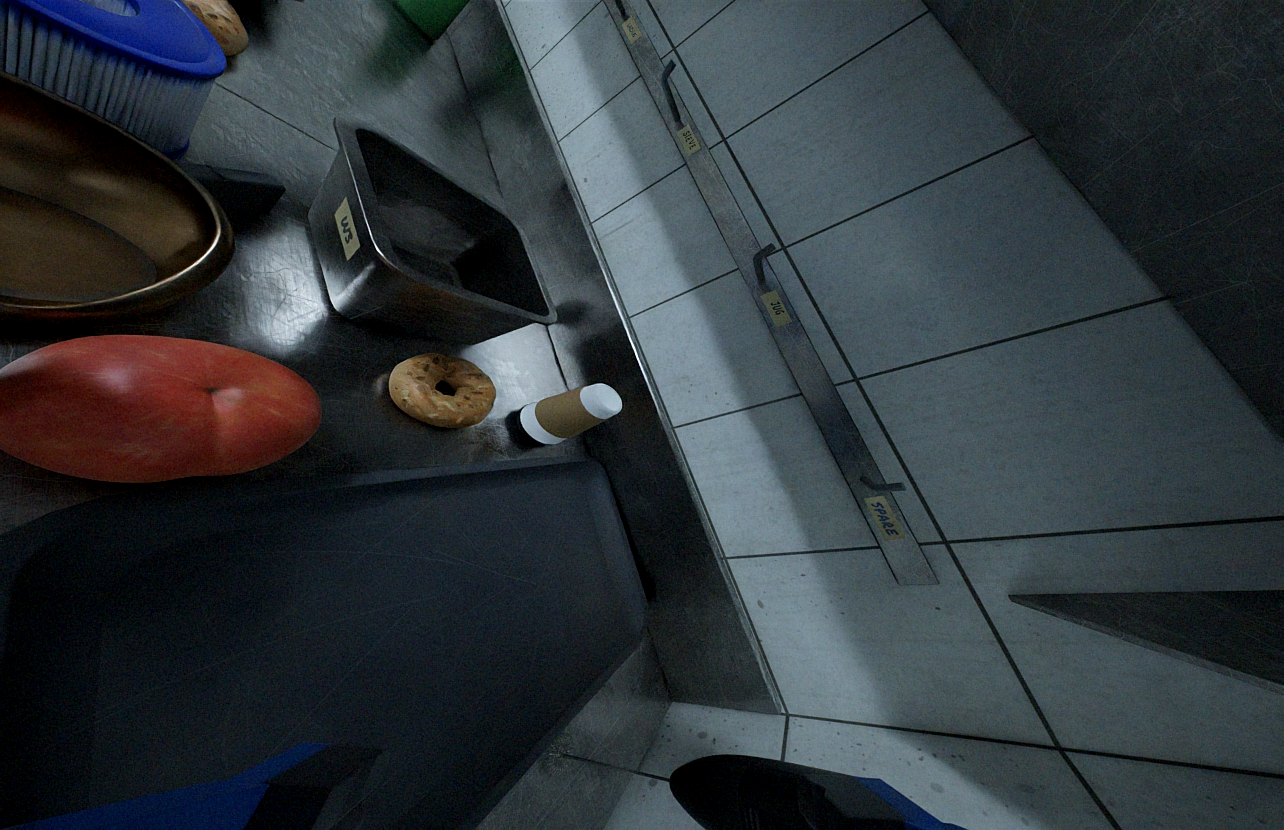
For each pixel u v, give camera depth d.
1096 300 0.251
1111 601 0.231
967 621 0.277
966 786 0.240
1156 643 0.191
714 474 0.378
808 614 0.330
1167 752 0.229
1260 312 0.192
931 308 0.295
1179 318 0.233
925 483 0.293
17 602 0.113
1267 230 0.175
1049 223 0.264
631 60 0.449
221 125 0.242
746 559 0.359
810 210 0.343
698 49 0.405
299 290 0.239
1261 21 0.148
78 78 0.155
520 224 0.510
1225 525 0.221
